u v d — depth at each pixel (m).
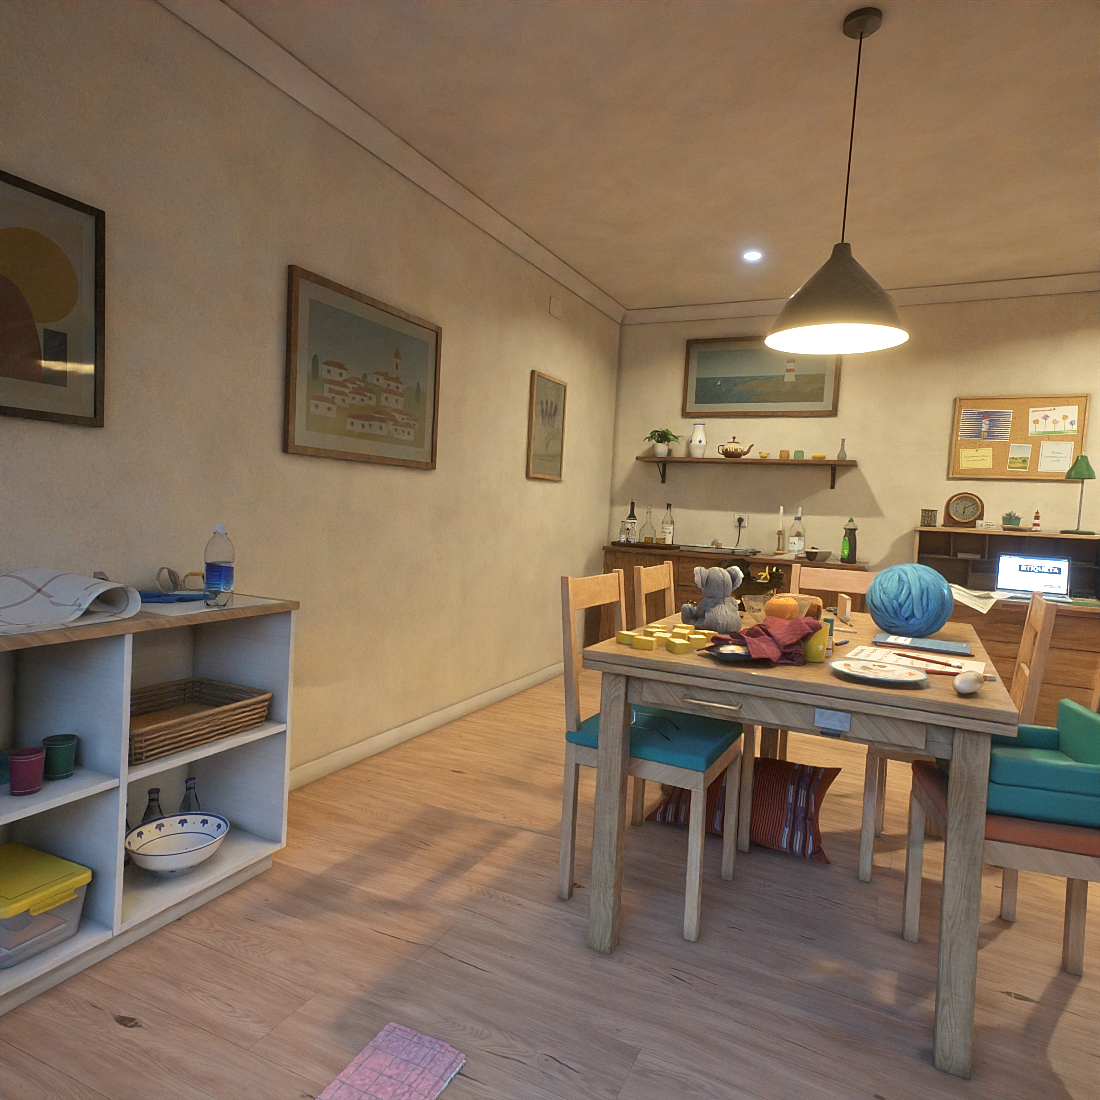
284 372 2.630
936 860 2.510
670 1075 1.499
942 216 3.512
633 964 1.842
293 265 2.603
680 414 5.269
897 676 1.689
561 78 2.528
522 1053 1.534
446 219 3.429
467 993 1.705
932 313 4.586
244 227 2.444
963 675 1.566
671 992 1.747
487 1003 1.675
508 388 4.041
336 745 3.008
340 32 2.358
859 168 3.069
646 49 2.352
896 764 3.463
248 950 1.828
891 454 4.699
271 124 2.518
